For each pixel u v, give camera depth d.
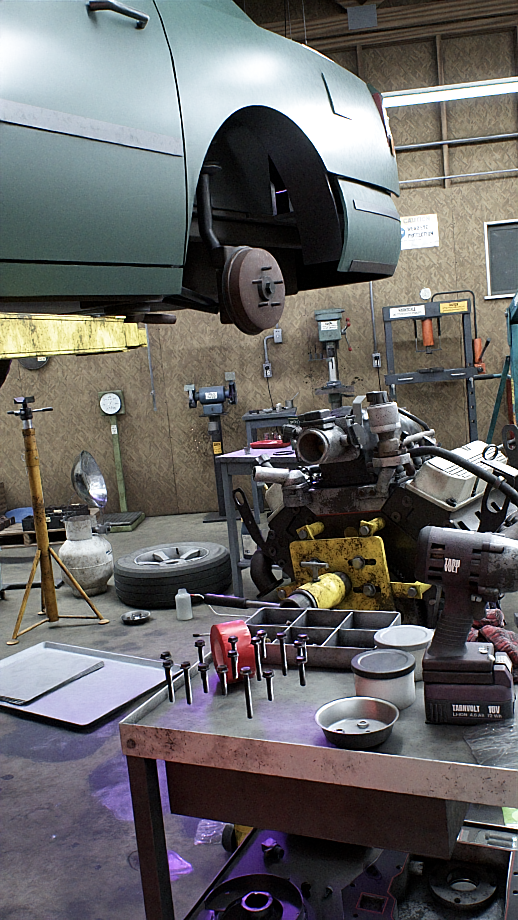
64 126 1.759
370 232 2.931
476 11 6.470
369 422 1.951
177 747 1.187
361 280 3.512
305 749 1.103
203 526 6.697
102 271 1.916
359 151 2.880
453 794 1.028
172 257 2.099
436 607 1.996
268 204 2.934
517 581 1.109
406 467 1.946
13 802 2.721
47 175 1.737
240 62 2.311
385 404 1.924
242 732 1.196
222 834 2.313
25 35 1.688
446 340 6.902
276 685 1.349
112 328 1.945
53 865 2.358
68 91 1.774
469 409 6.624
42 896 2.225
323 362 7.002
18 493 7.355
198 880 2.230
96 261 1.893
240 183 2.800
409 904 1.324
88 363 7.151
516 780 0.993
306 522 2.175
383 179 3.062
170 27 2.083
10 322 1.456
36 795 2.751
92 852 2.403
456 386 6.947
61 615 4.501
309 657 1.406
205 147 2.151
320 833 1.160
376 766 1.065
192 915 1.387
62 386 7.195
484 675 1.133
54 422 7.243
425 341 6.590
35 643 4.259
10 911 2.176
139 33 1.975
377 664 1.239
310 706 1.260
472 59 6.709
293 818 1.174
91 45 1.837
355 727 1.158
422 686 1.293
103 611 4.691
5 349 1.432
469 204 6.743
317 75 2.703
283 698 1.298
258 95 2.358
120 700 3.447
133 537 6.536
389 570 2.008
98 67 1.849
